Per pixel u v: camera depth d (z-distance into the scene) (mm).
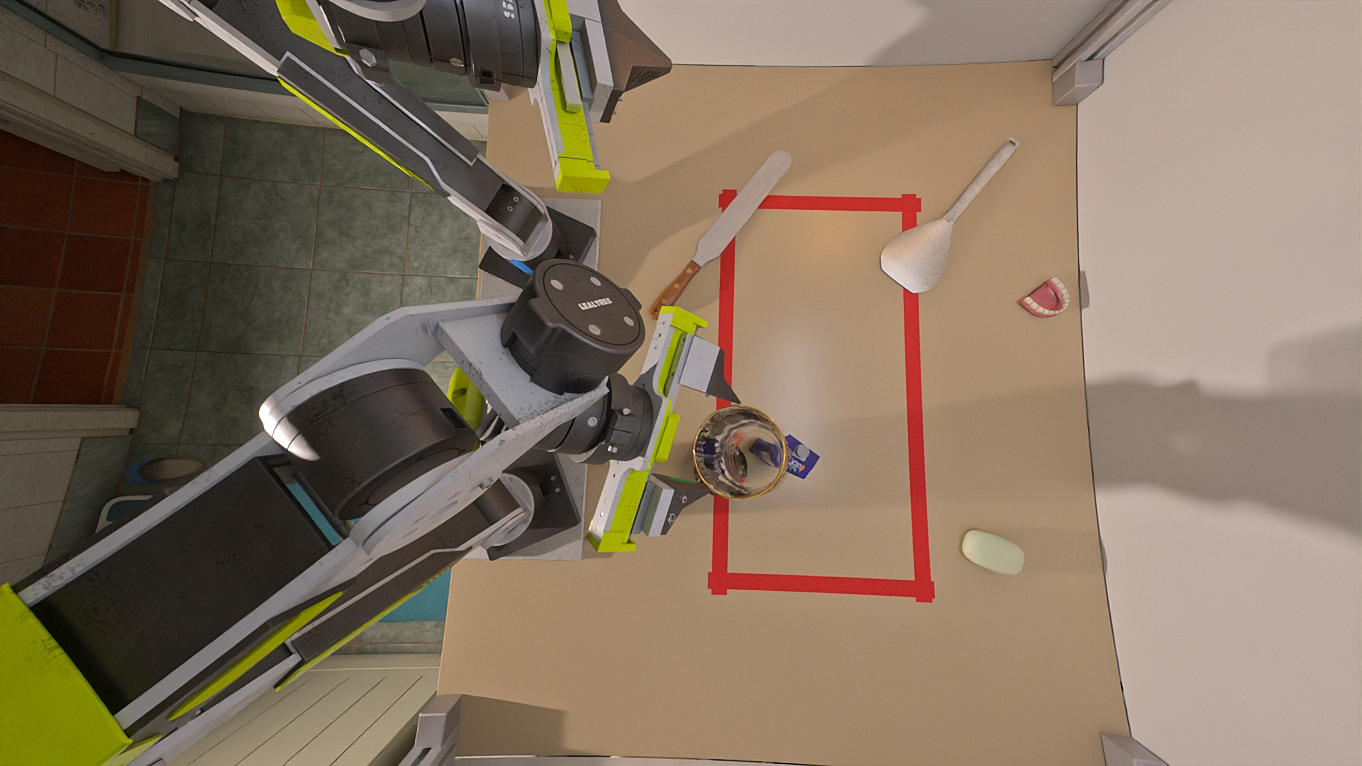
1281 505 449
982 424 623
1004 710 585
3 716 150
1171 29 566
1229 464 482
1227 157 499
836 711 584
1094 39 616
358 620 303
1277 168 464
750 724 583
